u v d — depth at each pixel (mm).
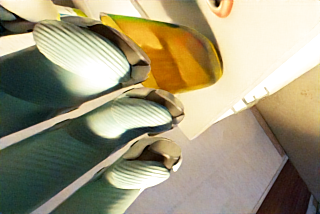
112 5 315
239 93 183
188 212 780
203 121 320
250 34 125
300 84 1046
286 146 1606
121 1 316
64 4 350
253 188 1179
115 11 328
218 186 953
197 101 274
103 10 315
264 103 1394
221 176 990
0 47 376
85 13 351
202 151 937
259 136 1429
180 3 151
